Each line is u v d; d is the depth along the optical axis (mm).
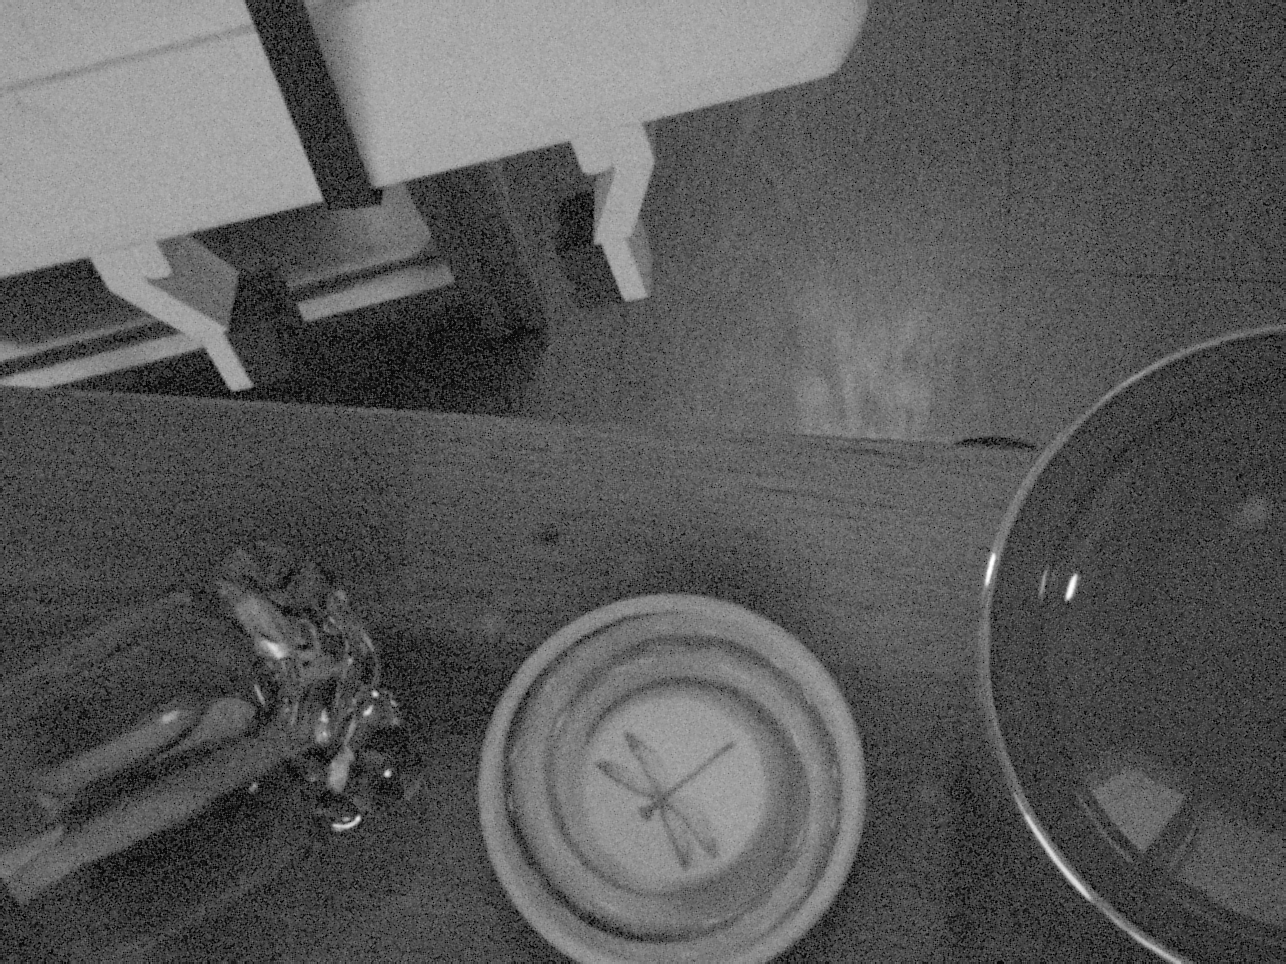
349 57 410
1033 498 405
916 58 1448
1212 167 1421
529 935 594
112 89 415
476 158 425
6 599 622
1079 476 405
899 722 597
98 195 431
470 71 412
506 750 584
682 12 403
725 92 415
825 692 577
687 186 1444
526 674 583
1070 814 394
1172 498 393
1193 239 1413
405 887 599
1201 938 389
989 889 588
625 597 609
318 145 418
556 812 590
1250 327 406
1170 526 392
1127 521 395
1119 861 392
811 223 1434
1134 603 389
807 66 410
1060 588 397
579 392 1425
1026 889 587
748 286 1429
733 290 1429
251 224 1303
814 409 1411
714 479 613
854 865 591
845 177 1438
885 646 601
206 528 621
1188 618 387
